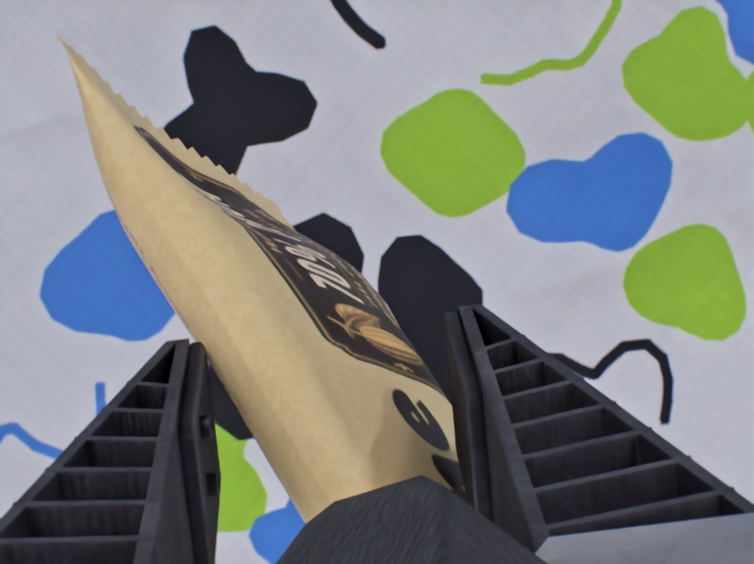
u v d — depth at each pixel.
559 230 0.441
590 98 0.443
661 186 0.442
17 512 0.203
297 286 0.270
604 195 0.442
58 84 0.442
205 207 0.267
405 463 0.253
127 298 0.441
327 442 0.245
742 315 0.441
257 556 0.439
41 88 0.442
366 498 0.062
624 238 0.441
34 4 0.443
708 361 0.441
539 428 0.213
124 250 0.441
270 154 0.442
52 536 0.205
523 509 0.189
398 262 0.441
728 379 0.440
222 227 0.266
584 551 0.168
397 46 0.443
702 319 0.441
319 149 0.442
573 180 0.442
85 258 0.441
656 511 0.186
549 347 0.441
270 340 0.253
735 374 0.441
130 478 0.212
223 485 0.439
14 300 0.440
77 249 0.441
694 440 0.440
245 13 0.443
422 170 0.442
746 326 0.441
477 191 0.442
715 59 0.443
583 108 0.442
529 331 0.441
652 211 0.442
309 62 0.443
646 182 0.442
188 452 0.231
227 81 0.442
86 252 0.441
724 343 0.441
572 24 0.443
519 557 0.056
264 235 0.281
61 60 0.442
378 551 0.058
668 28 0.443
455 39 0.443
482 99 0.442
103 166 0.273
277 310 0.258
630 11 0.443
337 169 0.442
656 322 0.441
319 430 0.246
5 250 0.441
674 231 0.442
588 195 0.442
